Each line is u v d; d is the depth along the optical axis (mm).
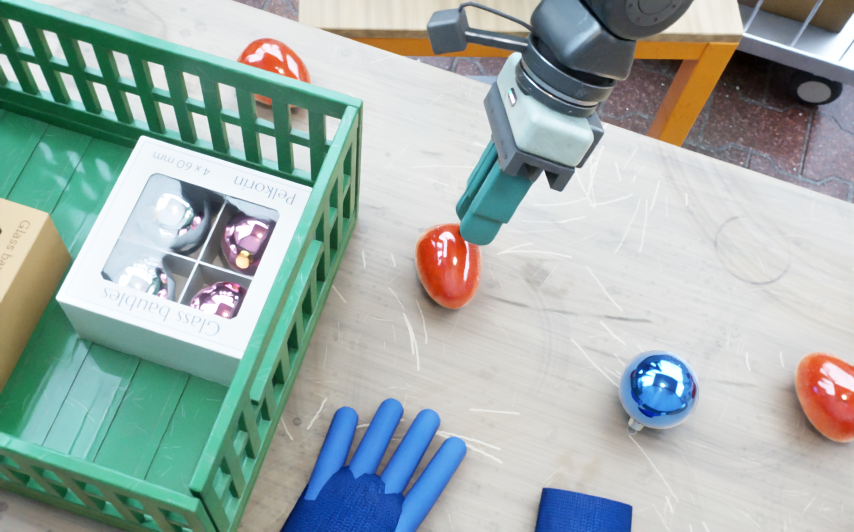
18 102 844
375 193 866
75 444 742
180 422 755
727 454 785
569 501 743
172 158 771
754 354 824
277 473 754
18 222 737
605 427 788
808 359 788
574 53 658
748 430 795
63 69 777
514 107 709
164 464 741
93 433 747
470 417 784
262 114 894
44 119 856
